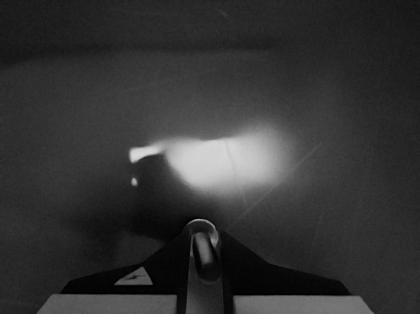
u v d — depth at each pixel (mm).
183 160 149
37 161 137
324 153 164
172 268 82
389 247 171
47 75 138
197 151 151
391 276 171
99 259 141
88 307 62
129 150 145
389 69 173
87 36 142
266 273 79
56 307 62
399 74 174
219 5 155
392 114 173
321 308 62
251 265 85
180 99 150
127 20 146
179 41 150
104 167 142
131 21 146
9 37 136
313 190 163
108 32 144
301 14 163
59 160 139
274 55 160
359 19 170
